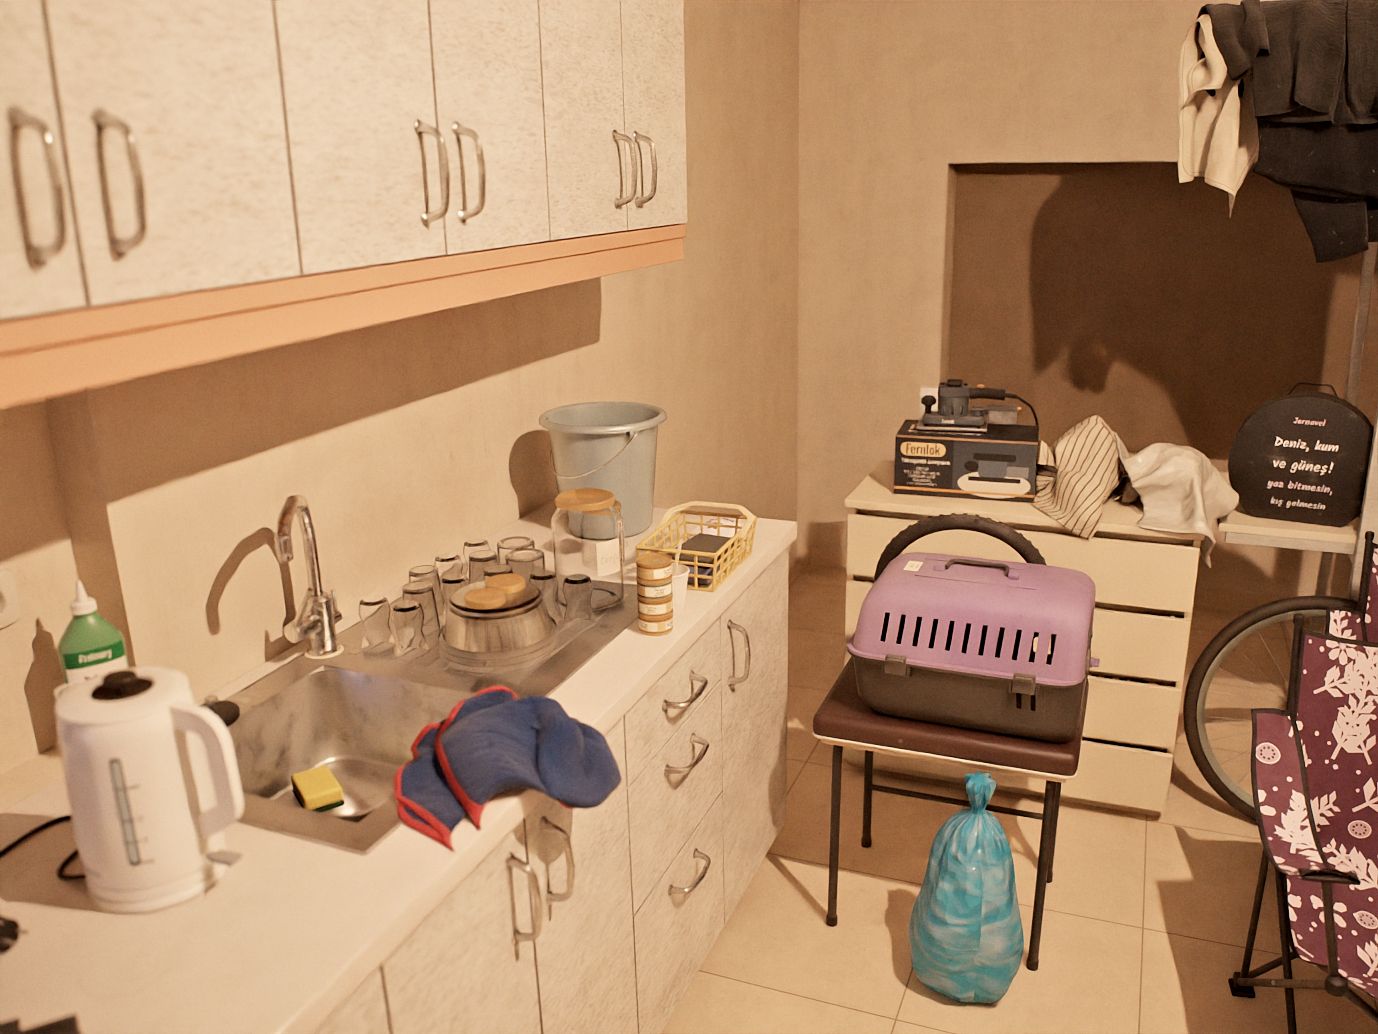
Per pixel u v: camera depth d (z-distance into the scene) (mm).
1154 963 2410
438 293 1654
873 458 4708
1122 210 4250
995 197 4414
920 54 4179
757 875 2769
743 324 4028
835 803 2481
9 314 1005
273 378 1858
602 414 2632
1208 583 4330
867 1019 2279
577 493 2103
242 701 1747
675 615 2065
